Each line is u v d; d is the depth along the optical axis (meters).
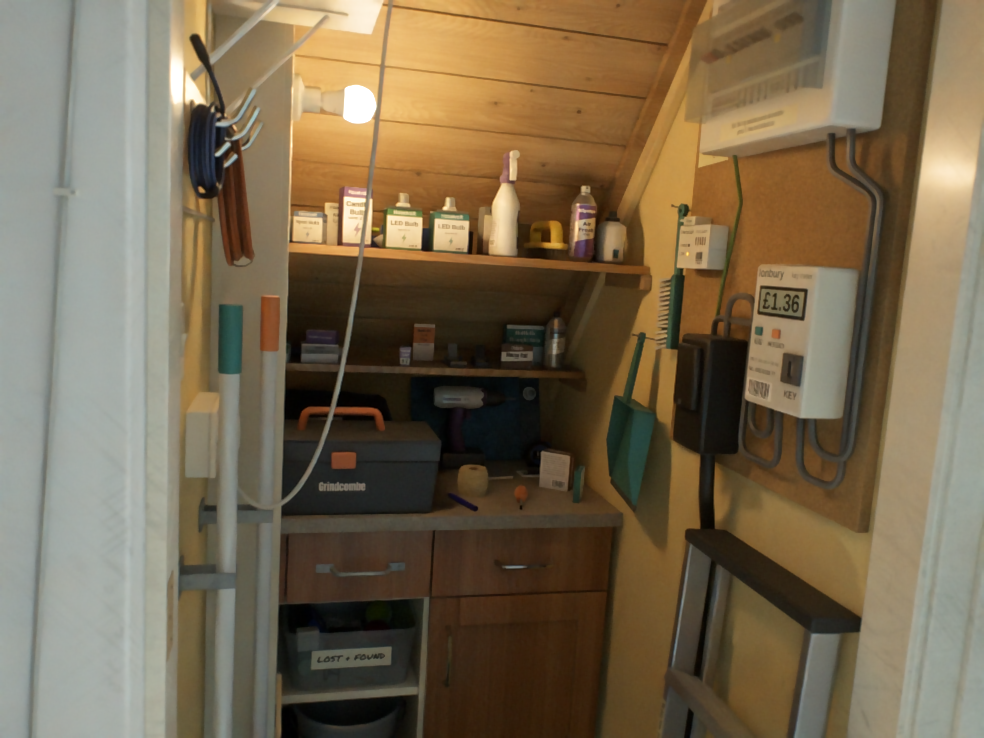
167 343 0.698
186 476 0.998
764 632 1.266
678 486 1.558
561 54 1.529
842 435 1.045
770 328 1.124
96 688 0.669
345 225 1.565
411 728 1.864
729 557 1.232
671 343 1.536
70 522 0.645
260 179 1.239
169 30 0.663
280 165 1.243
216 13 1.173
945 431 0.915
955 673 0.960
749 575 1.171
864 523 1.042
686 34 1.506
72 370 0.629
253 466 1.299
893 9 0.996
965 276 0.891
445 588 1.731
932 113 0.936
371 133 1.614
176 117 0.706
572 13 1.467
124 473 0.650
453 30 1.462
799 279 1.063
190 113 0.814
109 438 0.643
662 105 1.624
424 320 2.086
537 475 2.071
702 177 1.462
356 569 1.677
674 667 1.377
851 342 1.058
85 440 0.639
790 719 1.061
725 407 1.296
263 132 1.230
